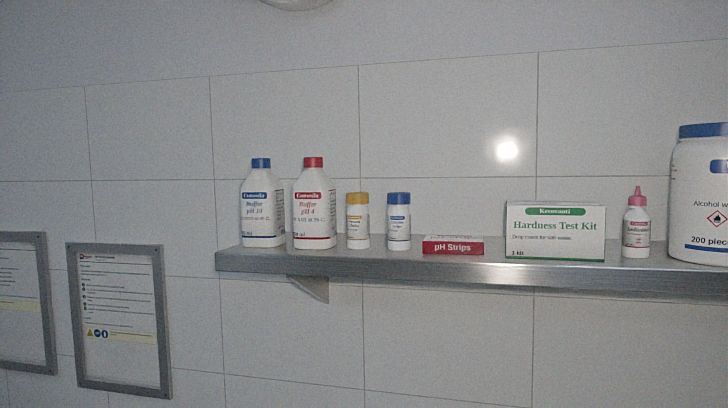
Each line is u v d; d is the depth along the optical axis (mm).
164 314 1021
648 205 764
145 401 1073
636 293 782
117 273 1051
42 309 1111
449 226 852
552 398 835
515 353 844
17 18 1063
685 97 735
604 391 810
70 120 1048
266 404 990
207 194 976
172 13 959
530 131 799
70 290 1082
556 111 785
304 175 740
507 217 644
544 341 828
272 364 976
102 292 1067
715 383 764
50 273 1108
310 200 729
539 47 786
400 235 711
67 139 1056
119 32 996
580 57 768
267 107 921
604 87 763
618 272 587
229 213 967
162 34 970
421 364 892
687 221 597
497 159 818
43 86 1063
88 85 1026
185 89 964
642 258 630
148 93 988
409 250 718
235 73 936
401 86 849
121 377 1078
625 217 638
